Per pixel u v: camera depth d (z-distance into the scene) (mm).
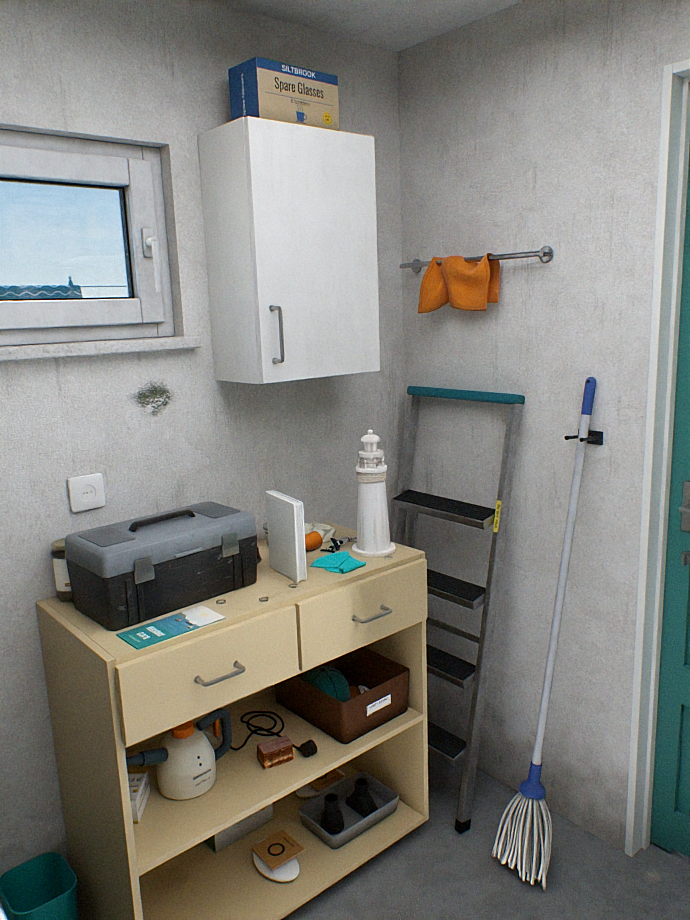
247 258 1773
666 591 1940
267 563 1951
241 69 1786
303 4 1871
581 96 1819
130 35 1715
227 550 1724
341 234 1906
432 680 2579
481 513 2122
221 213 1828
